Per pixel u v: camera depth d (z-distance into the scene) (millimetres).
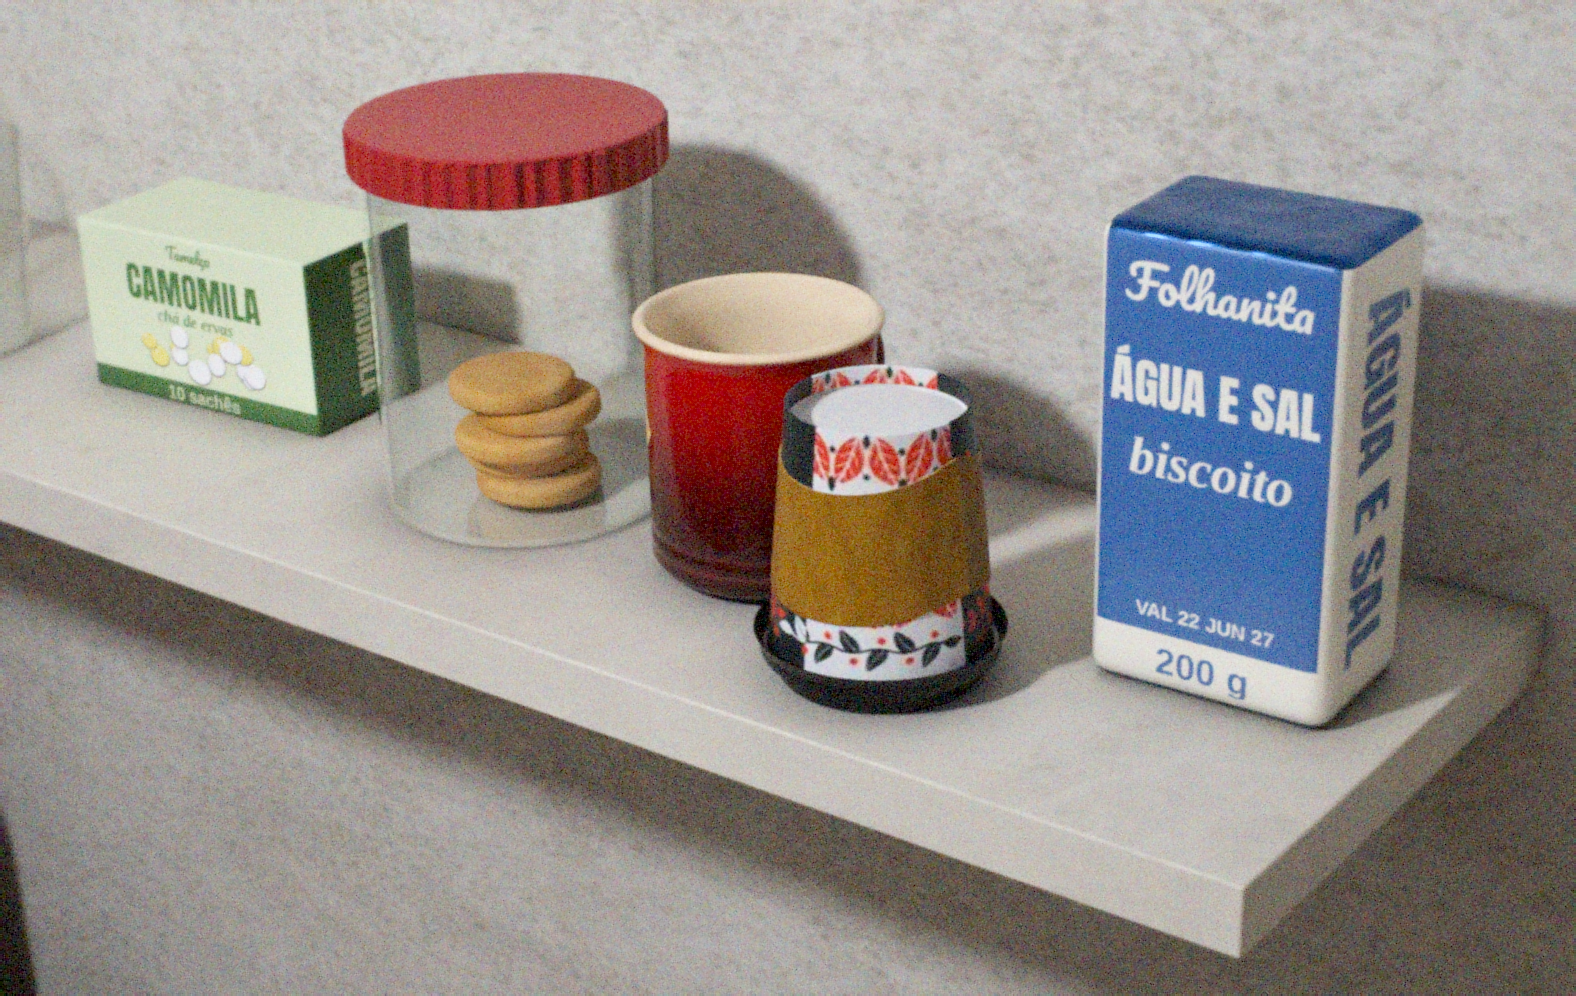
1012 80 1016
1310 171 956
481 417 1047
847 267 1094
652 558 1014
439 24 1182
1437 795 1014
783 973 1261
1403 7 914
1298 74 946
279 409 1131
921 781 863
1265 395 845
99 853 1571
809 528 883
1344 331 824
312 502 1067
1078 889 839
